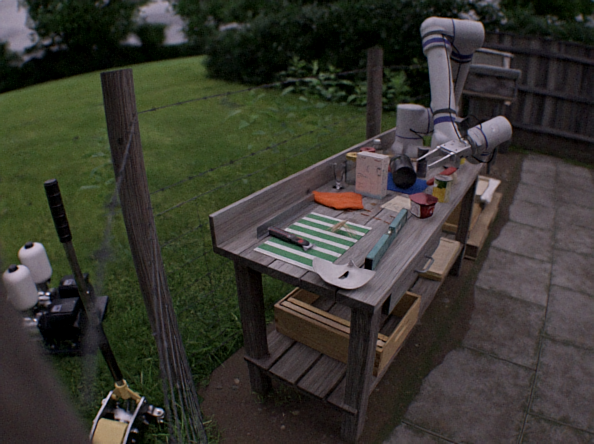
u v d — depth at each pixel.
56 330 1.790
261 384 1.616
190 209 3.464
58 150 5.761
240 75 13.652
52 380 0.143
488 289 2.323
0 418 0.098
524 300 2.192
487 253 2.712
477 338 1.928
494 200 3.286
